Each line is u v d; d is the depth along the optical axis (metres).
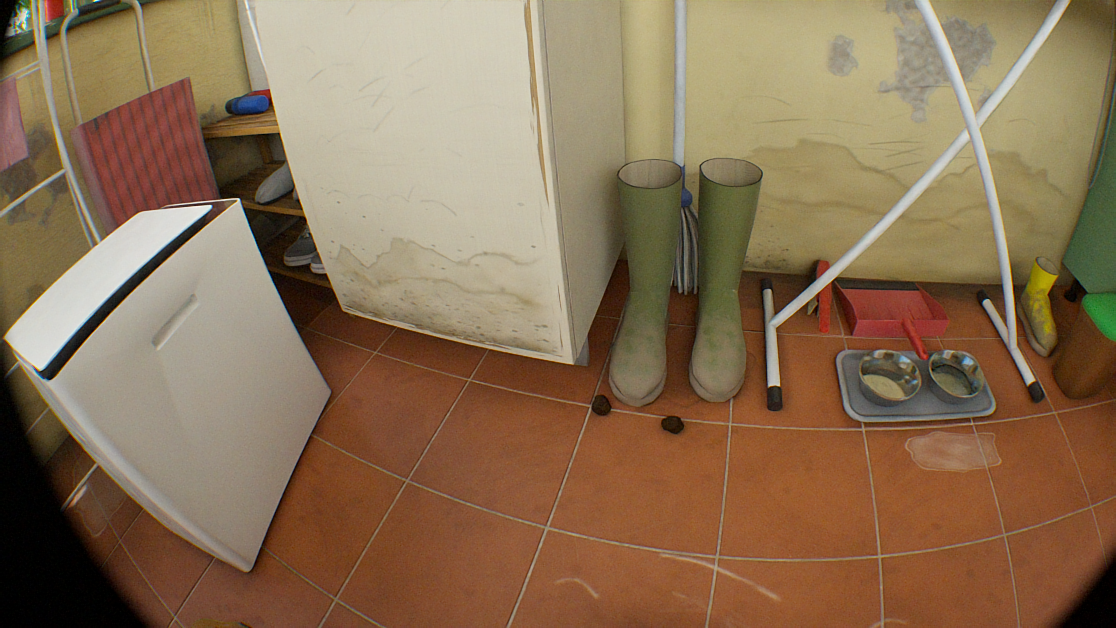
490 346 0.771
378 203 0.681
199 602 0.277
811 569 0.429
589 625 0.395
